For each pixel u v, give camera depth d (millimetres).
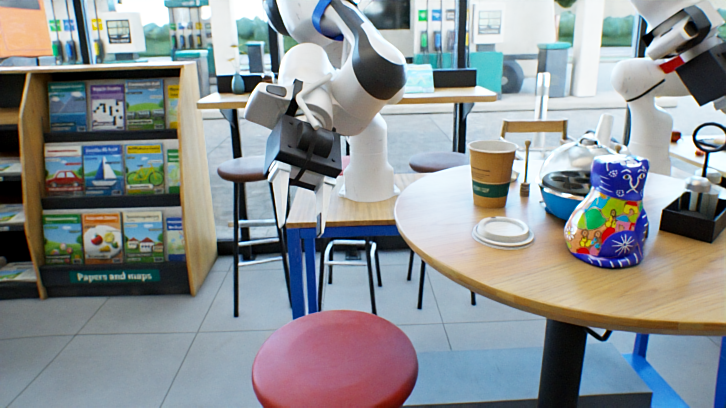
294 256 1247
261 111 687
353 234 1237
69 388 1907
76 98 2610
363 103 754
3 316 2420
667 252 666
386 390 859
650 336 2141
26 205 2431
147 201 2561
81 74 2681
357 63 726
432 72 2700
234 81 2597
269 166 629
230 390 1885
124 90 2635
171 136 2602
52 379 1962
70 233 2540
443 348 2111
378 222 1229
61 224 2537
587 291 575
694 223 699
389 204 1331
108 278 2533
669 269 619
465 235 739
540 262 650
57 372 2000
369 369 909
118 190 2587
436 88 2708
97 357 2085
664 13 748
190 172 2555
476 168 837
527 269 632
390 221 1229
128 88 2614
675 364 1963
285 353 959
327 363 929
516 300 575
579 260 652
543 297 566
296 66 741
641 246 631
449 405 1477
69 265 2523
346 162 2335
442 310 2396
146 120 2626
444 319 2321
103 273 2524
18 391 1917
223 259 2986
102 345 2167
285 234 3015
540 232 744
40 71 2487
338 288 2619
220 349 2136
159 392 1875
